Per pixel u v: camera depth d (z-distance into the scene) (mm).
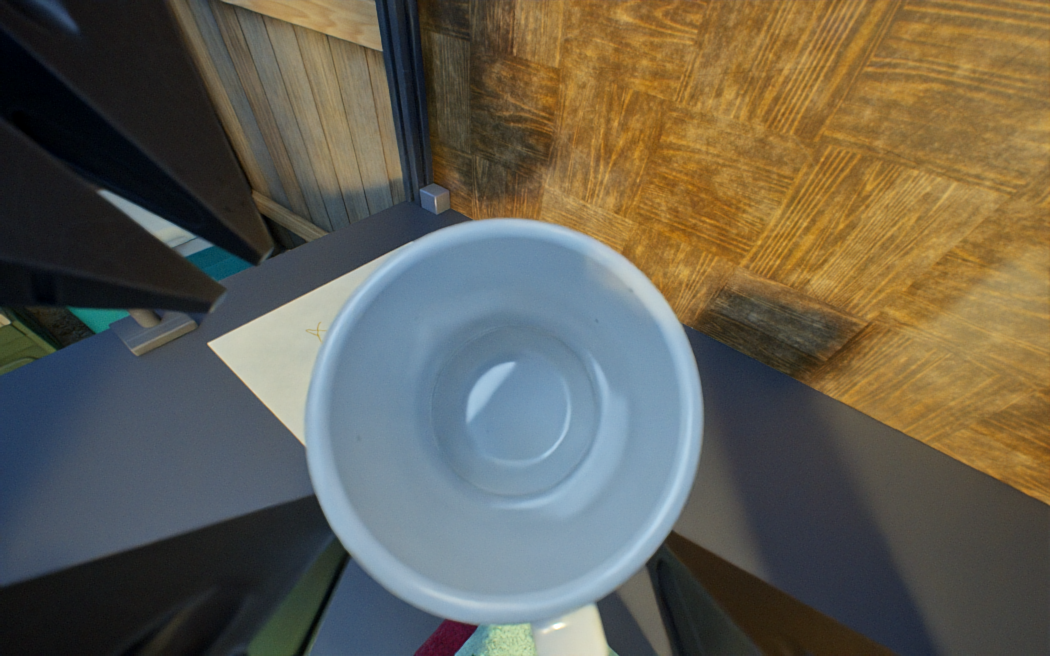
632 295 81
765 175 375
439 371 145
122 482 312
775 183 374
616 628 280
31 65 57
